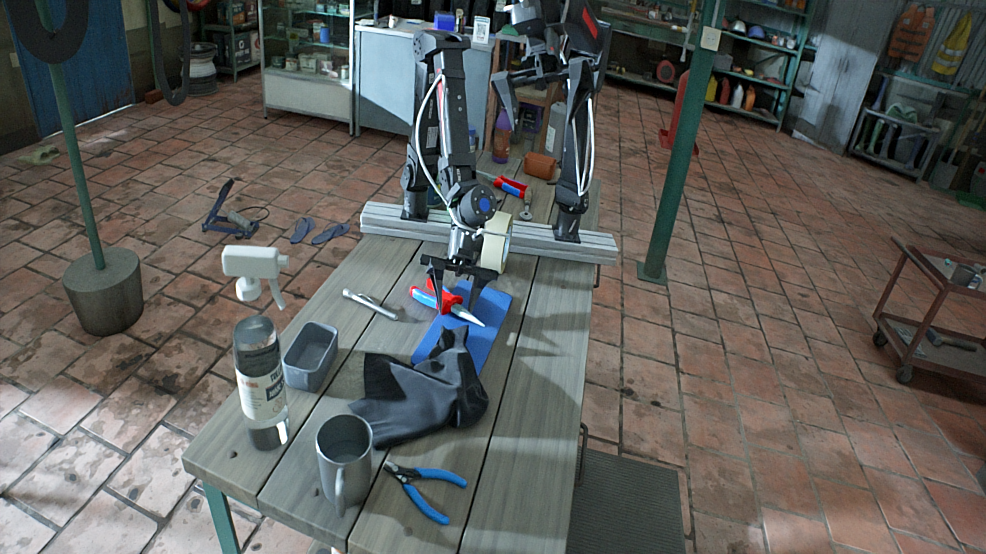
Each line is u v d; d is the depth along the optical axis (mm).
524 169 1715
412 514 689
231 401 806
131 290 1968
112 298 1889
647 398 2043
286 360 847
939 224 4278
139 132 3776
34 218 2605
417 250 1259
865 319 2719
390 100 3861
